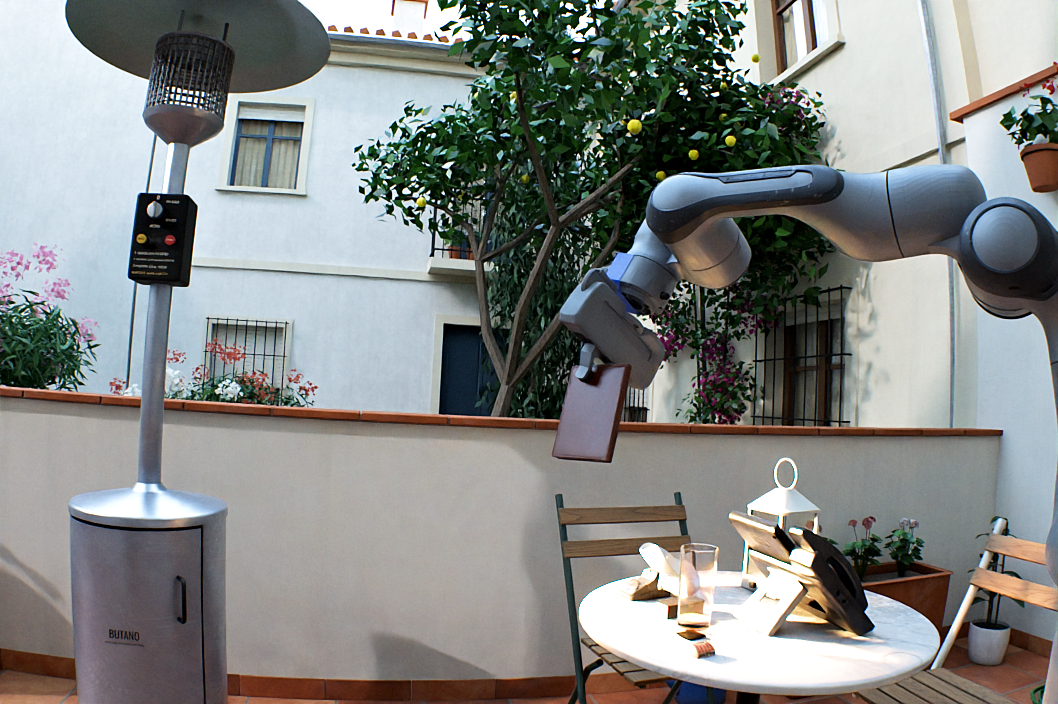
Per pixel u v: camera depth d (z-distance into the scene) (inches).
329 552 86.45
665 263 36.72
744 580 51.56
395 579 87.89
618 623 42.95
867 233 28.53
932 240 27.13
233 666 82.90
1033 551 50.01
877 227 28.13
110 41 70.64
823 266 165.28
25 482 78.88
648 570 50.21
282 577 85.04
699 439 97.32
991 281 23.01
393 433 89.02
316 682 84.65
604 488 94.11
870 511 102.89
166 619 58.93
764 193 30.11
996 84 121.61
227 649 82.92
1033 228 21.66
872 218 28.12
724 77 190.61
